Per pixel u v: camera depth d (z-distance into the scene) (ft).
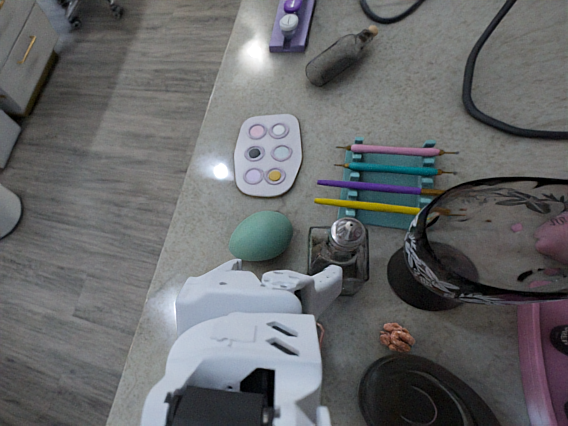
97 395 4.546
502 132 1.440
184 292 0.678
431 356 1.261
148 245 5.022
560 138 1.385
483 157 1.426
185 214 1.717
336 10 1.845
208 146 1.803
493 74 1.523
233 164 1.729
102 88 6.260
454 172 1.364
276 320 0.563
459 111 1.507
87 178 5.717
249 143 1.715
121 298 4.879
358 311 1.372
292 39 1.815
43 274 5.367
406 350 1.262
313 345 0.494
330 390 1.314
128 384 1.534
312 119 1.686
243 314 0.586
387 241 1.421
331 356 1.349
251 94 1.829
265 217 1.404
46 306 5.175
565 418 1.139
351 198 1.465
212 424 0.399
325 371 1.339
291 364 0.469
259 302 0.602
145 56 6.214
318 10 1.878
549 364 1.171
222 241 1.619
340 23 1.813
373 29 1.649
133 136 5.723
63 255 5.375
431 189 1.364
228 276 0.666
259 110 1.785
